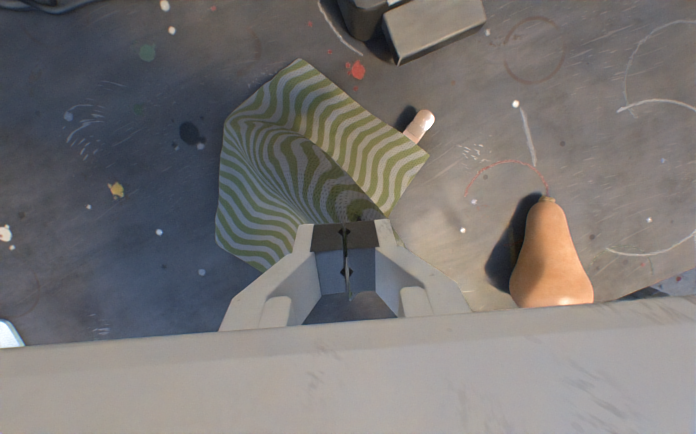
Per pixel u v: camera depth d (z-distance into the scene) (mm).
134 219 302
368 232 84
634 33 273
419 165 273
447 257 308
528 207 299
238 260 309
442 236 304
